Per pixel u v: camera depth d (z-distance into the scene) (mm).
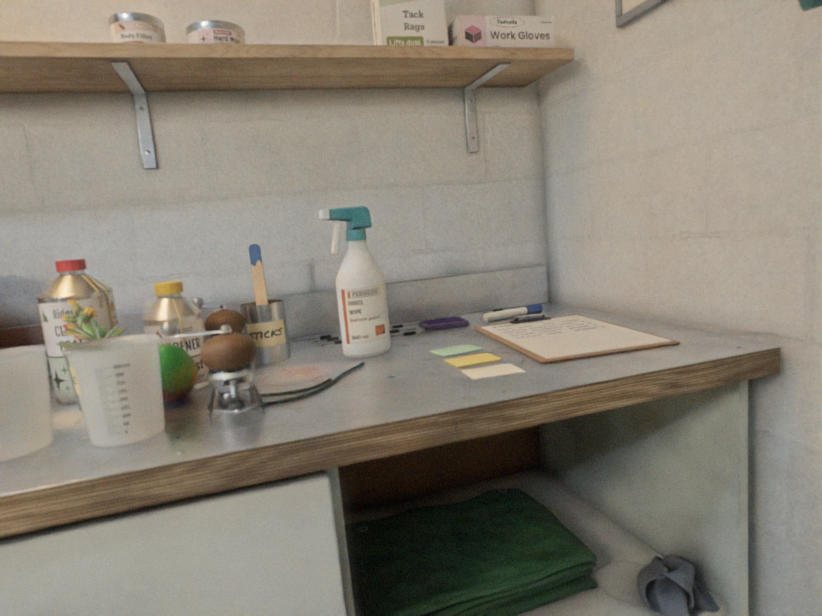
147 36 872
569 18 1107
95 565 513
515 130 1239
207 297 1081
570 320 1017
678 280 918
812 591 758
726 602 833
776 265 745
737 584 808
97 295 753
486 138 1220
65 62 816
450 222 1217
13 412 685
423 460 1251
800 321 723
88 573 512
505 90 1220
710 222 840
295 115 1091
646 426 957
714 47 794
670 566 858
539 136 1258
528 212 1272
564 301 1261
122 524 516
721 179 811
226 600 555
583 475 1170
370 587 850
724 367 705
